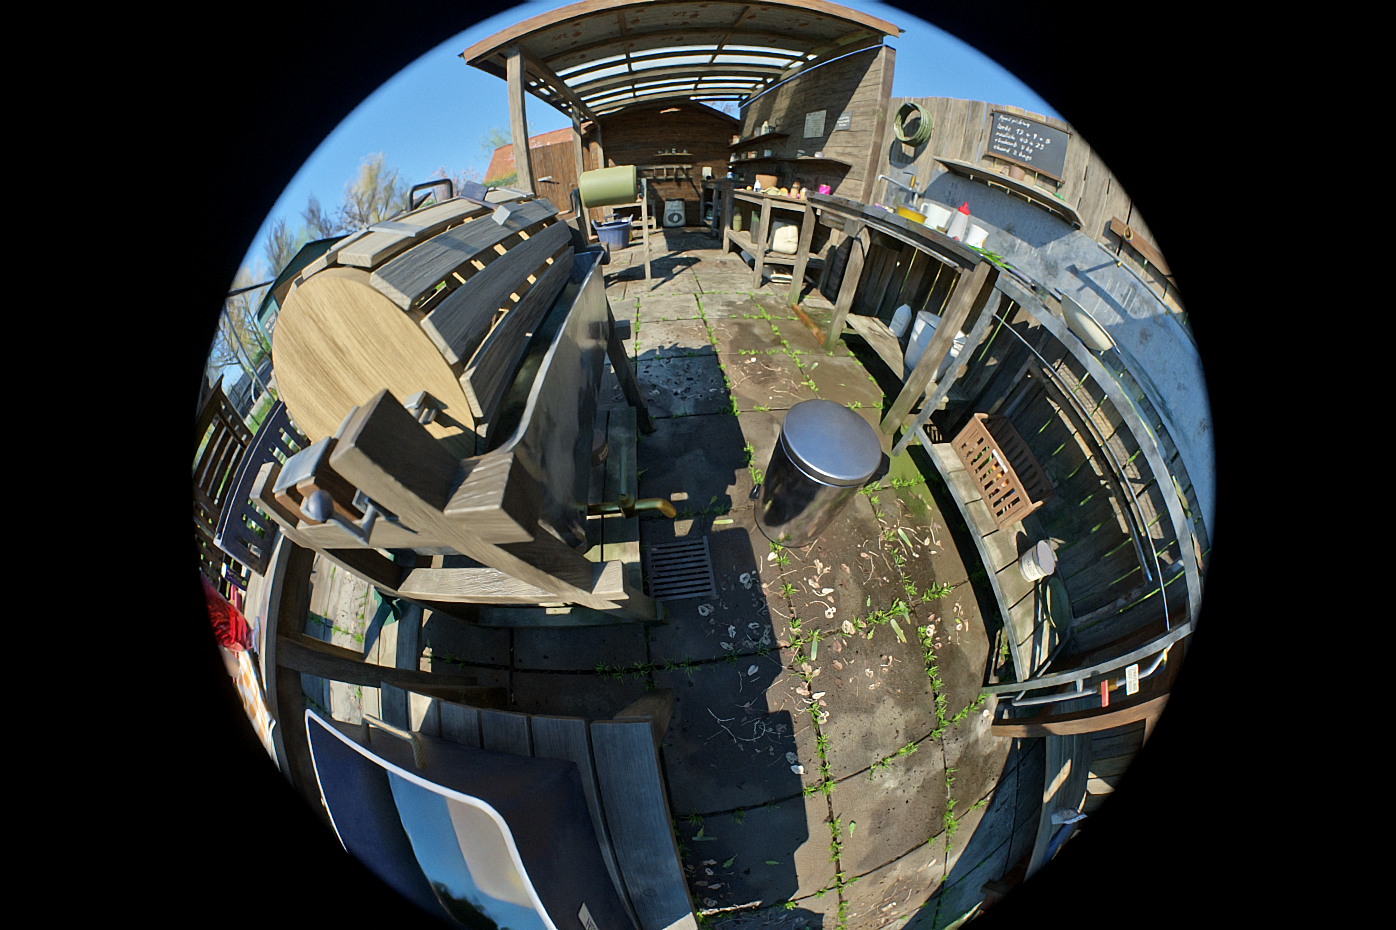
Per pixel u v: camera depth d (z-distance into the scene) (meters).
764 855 0.365
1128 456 0.293
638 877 0.155
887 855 0.288
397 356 0.153
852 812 0.425
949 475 0.833
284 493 0.080
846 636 0.742
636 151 2.812
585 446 0.440
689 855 0.366
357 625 0.573
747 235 2.364
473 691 0.471
